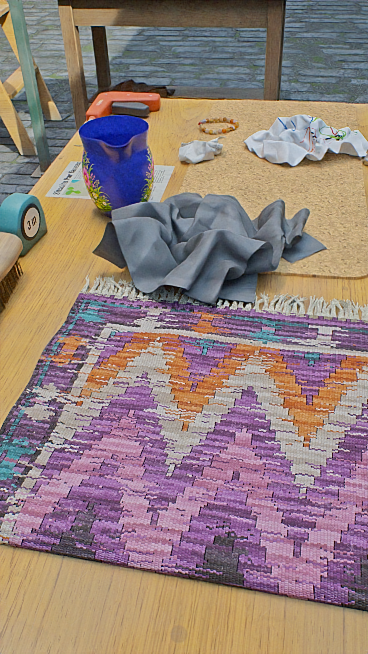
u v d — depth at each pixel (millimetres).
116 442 542
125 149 781
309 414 561
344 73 3650
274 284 735
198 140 1078
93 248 811
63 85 3652
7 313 707
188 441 540
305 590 434
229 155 1015
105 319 679
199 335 652
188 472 514
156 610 434
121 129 860
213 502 490
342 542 458
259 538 463
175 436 545
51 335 674
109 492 500
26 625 428
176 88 2923
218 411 567
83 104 2651
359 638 415
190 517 479
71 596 444
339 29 4421
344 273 741
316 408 566
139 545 464
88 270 771
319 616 427
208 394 584
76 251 807
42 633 424
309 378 597
